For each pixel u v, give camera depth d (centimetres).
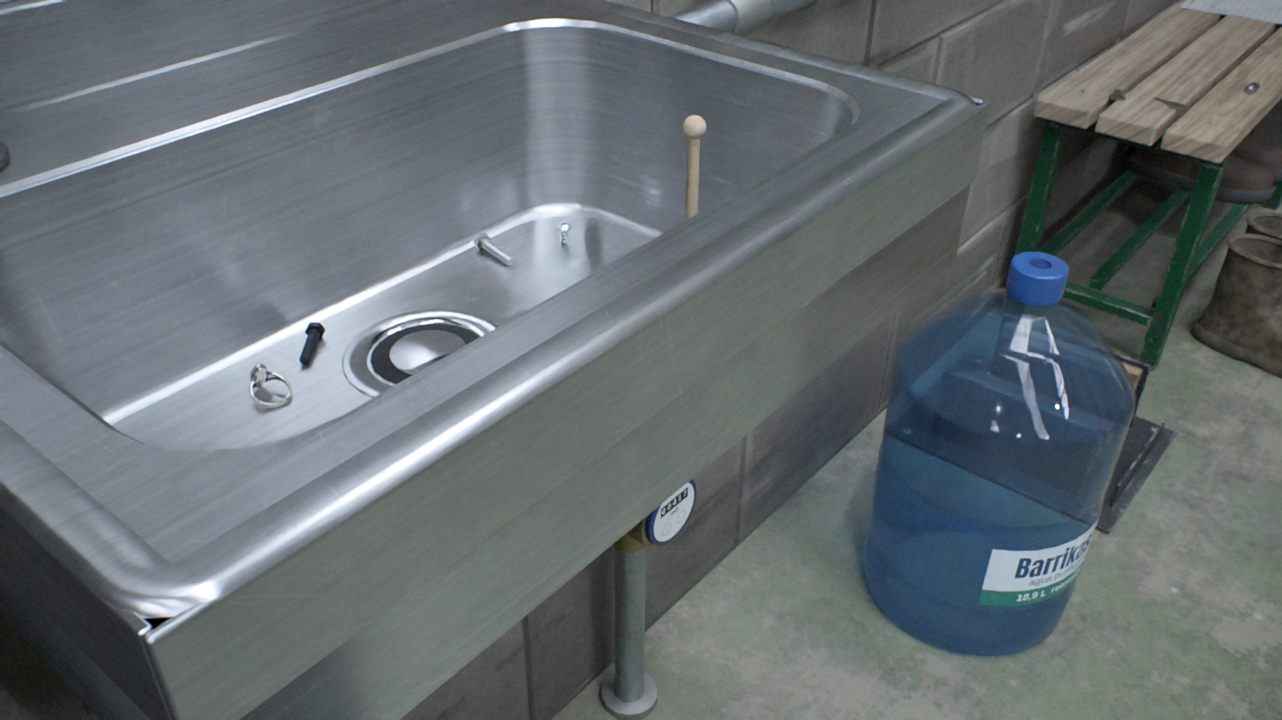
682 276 40.7
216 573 27.8
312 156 58.2
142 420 53.2
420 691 36.4
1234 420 175.3
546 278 65.2
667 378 41.1
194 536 29.1
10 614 38.3
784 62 61.2
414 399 34.3
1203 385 183.4
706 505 137.5
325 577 30.3
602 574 123.1
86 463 31.6
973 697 129.4
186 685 27.8
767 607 140.9
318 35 64.3
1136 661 134.2
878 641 136.3
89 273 50.7
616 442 40.0
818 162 49.8
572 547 40.7
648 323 38.6
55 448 32.1
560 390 35.9
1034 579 126.0
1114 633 137.9
